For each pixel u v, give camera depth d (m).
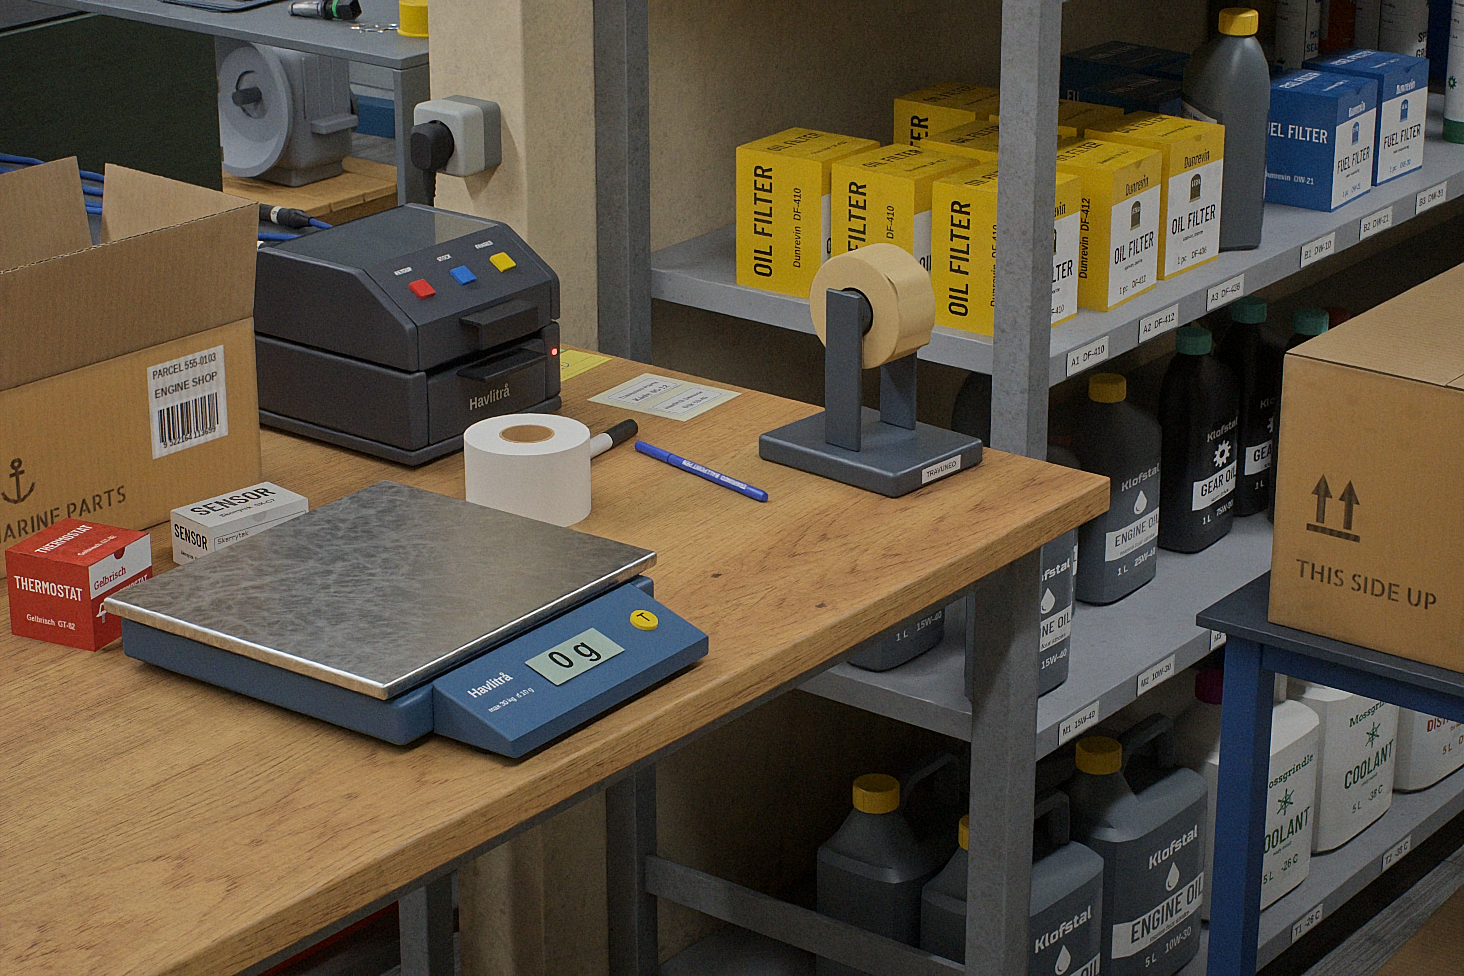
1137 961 3.377
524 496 2.524
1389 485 2.711
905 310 2.597
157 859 2.003
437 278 2.680
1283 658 2.830
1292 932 3.574
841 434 2.648
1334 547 2.762
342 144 6.600
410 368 2.629
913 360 2.671
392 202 6.654
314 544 2.355
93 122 4.146
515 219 3.055
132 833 2.037
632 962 3.387
